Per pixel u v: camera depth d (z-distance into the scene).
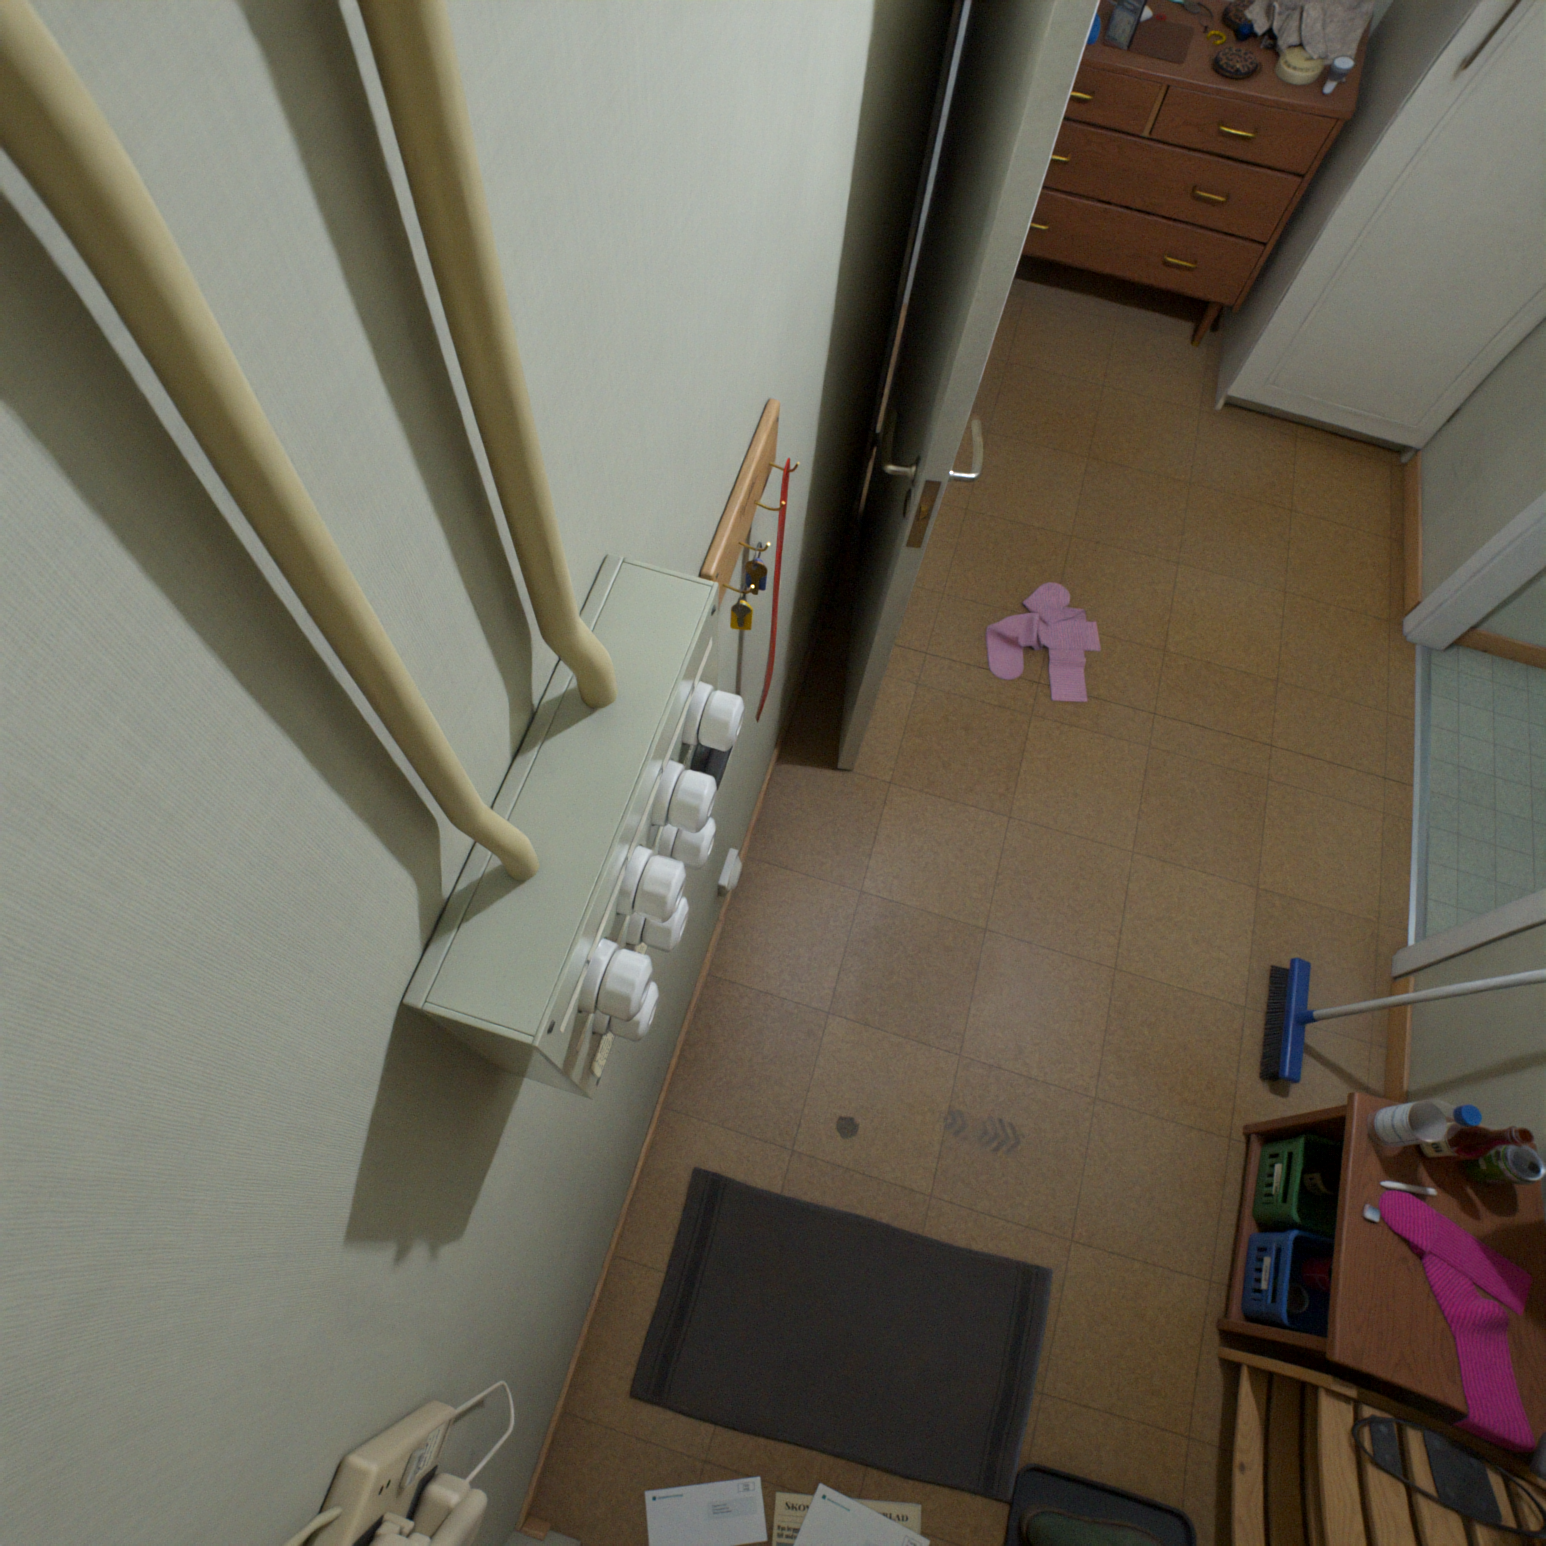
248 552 0.274
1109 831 2.413
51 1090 0.253
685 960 1.782
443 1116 0.608
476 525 0.411
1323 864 2.392
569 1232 1.321
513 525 0.414
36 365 0.190
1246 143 2.486
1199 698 2.576
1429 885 2.376
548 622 0.479
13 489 0.193
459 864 0.506
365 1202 0.515
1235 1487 1.753
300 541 0.261
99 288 0.199
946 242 1.559
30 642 0.209
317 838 0.358
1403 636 2.678
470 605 0.428
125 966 0.271
